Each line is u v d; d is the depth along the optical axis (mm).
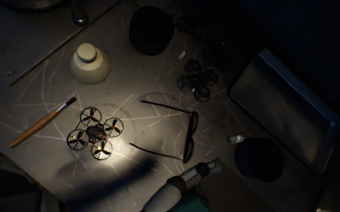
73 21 468
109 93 476
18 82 429
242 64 601
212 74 565
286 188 555
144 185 456
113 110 471
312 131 620
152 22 480
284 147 581
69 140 433
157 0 565
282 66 605
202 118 529
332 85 588
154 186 461
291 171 571
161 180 468
